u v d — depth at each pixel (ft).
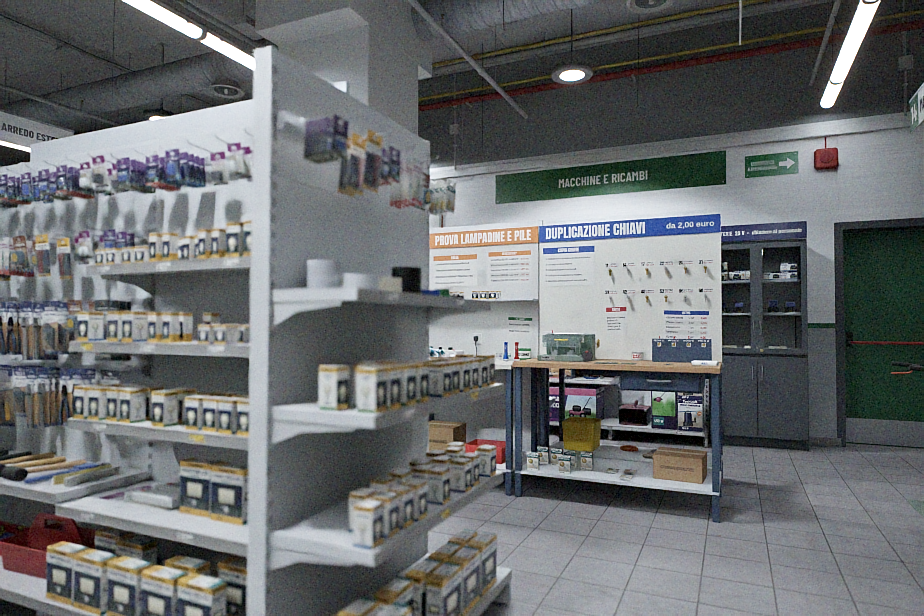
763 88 20.186
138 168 8.157
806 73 19.667
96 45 22.650
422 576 6.438
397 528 5.800
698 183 20.942
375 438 7.516
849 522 11.655
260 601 5.736
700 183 20.915
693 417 18.901
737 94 20.516
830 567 9.472
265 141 5.863
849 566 9.514
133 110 29.528
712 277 13.576
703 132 20.938
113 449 9.158
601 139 22.421
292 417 5.701
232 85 20.697
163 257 7.292
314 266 6.027
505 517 11.887
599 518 11.859
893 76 18.671
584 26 21.100
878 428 19.135
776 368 18.626
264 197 5.849
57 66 24.505
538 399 15.377
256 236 5.879
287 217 6.374
